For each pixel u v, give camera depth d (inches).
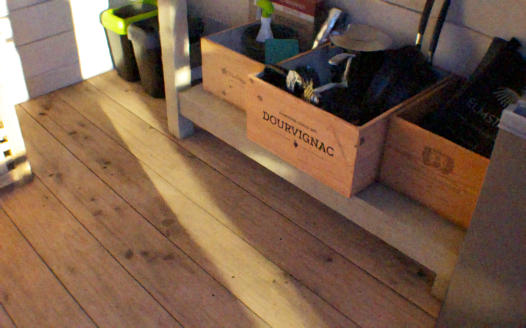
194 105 67.69
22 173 63.77
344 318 49.08
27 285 51.33
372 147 50.84
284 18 70.67
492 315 38.79
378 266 54.56
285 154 56.70
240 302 50.50
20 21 75.75
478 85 51.27
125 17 81.65
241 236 58.00
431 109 55.41
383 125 50.52
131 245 56.47
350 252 56.19
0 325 47.16
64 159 69.13
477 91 51.73
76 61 85.47
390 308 50.09
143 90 85.04
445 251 46.52
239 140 63.52
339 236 58.19
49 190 64.03
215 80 67.29
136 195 63.34
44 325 47.46
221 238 57.66
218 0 84.24
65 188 64.15
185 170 67.68
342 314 49.64
